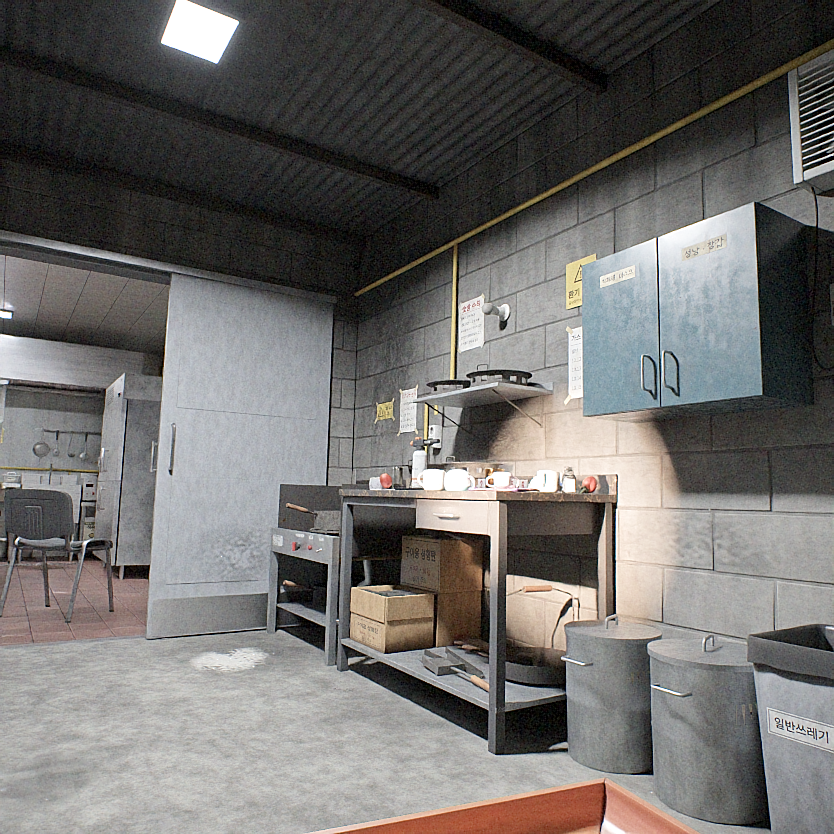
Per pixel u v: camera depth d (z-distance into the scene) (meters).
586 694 2.052
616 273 2.250
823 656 1.462
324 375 4.305
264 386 4.074
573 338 2.778
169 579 3.675
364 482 4.177
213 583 3.806
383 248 4.304
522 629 2.894
